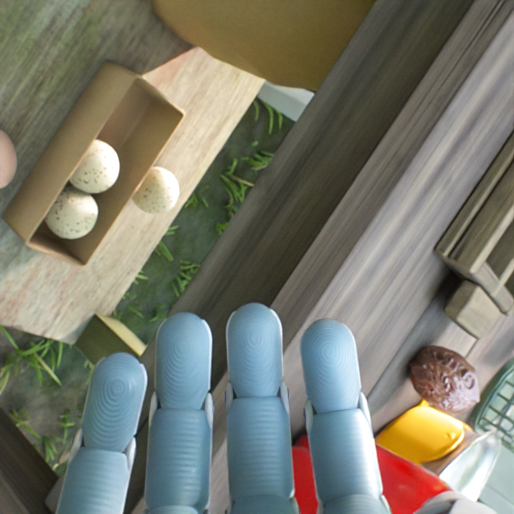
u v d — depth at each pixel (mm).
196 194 1386
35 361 1276
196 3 686
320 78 648
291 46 639
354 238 336
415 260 385
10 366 1262
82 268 872
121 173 807
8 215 747
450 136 344
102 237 794
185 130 881
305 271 343
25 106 712
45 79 713
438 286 426
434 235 386
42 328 873
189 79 845
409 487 336
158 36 784
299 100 1283
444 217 384
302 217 399
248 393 183
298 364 348
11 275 801
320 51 631
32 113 721
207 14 681
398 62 399
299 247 394
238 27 666
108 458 159
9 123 709
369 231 335
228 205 1450
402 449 455
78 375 1399
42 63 702
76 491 155
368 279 356
